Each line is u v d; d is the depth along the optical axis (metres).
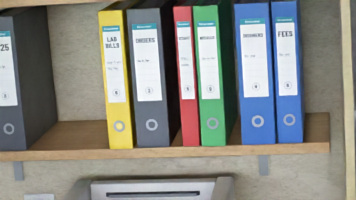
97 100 2.448
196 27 2.068
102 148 2.173
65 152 2.184
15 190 2.540
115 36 2.098
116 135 2.152
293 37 2.050
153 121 2.135
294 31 2.047
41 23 2.347
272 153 2.113
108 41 2.103
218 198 2.191
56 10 2.408
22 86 2.185
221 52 2.087
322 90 2.357
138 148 2.156
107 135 2.288
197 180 2.352
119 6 2.234
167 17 2.176
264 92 2.084
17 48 2.158
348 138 2.035
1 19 2.136
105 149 2.168
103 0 2.088
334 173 2.402
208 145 2.126
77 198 2.271
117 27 2.093
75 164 2.498
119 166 2.481
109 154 2.169
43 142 2.264
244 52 2.069
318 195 2.422
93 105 2.453
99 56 2.420
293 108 2.087
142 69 2.111
